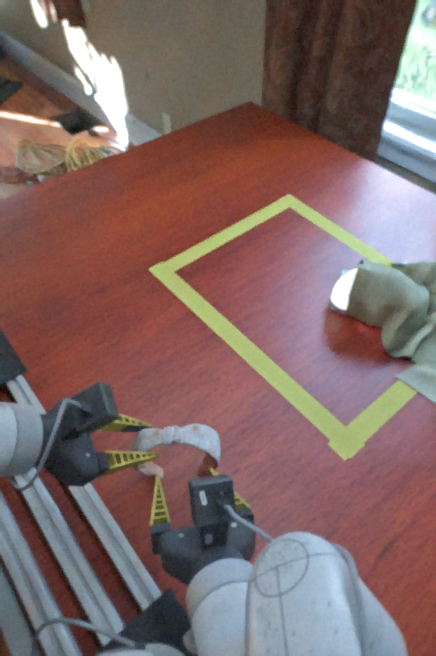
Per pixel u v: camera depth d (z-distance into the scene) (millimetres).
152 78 2389
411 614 583
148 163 1293
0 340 837
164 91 2365
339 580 270
